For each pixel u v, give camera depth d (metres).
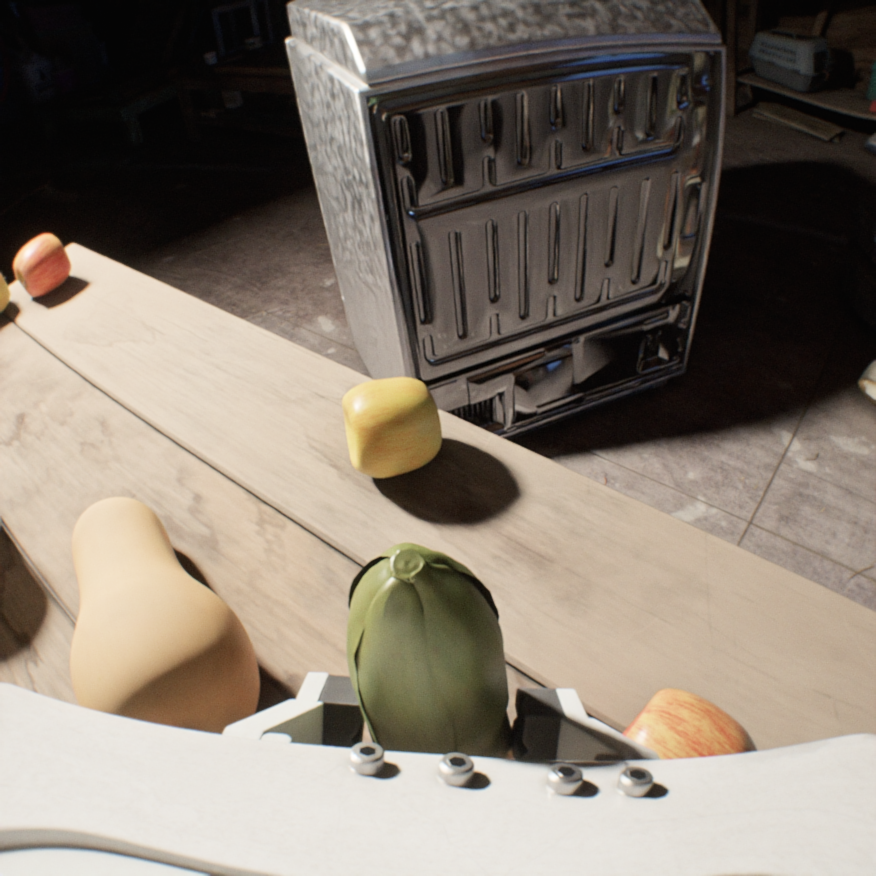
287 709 0.139
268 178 3.040
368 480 0.508
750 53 3.002
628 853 0.084
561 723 0.144
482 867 0.082
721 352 1.787
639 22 1.042
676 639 0.388
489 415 1.526
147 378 0.636
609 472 1.513
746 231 2.264
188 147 3.568
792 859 0.079
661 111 1.171
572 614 0.407
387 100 1.000
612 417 1.645
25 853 0.075
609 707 0.362
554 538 0.450
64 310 0.761
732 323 1.878
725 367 1.740
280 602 0.435
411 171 1.075
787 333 1.822
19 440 0.589
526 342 1.414
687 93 1.162
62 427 0.595
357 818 0.092
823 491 1.404
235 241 2.585
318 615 0.425
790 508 1.383
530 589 0.423
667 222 1.360
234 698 0.327
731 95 3.106
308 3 1.219
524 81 1.046
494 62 1.000
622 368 1.597
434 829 0.091
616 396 1.634
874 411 1.562
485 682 0.124
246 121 3.351
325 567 0.452
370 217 1.139
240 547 0.472
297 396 0.592
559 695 0.155
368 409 0.458
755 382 1.686
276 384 0.608
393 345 1.333
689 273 1.490
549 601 0.416
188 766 0.099
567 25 1.011
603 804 0.098
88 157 3.732
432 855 0.084
